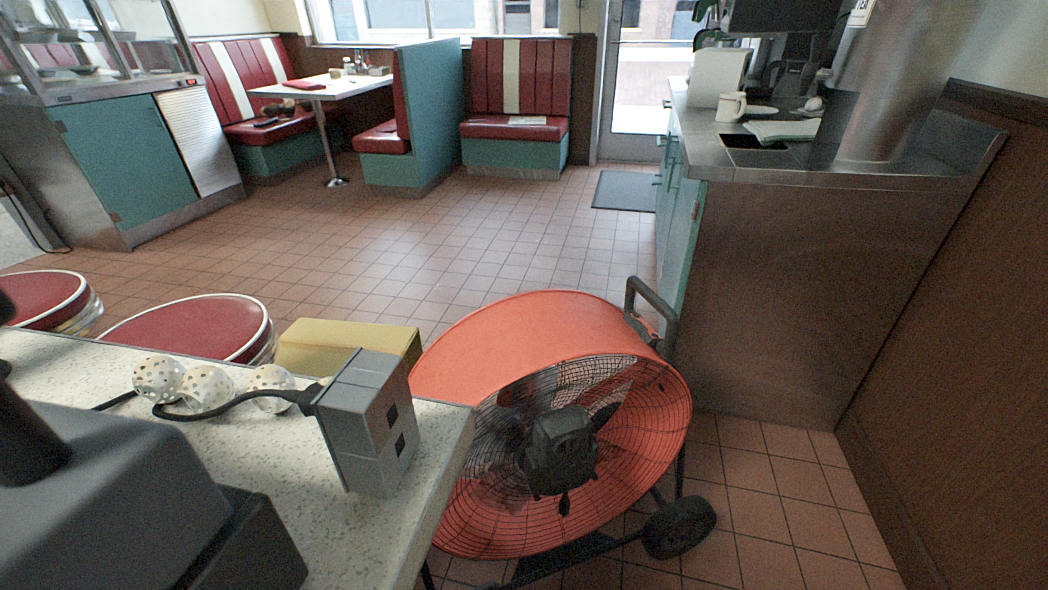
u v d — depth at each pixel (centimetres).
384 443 36.7
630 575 117.5
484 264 260.0
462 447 46.3
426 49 322.4
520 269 254.5
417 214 323.6
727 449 150.2
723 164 118.8
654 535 111.2
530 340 83.8
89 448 21.5
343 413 33.5
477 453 100.3
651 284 239.1
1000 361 97.5
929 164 114.8
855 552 122.5
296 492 40.0
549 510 110.0
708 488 138.2
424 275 250.3
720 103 158.7
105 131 255.2
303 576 33.2
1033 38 101.8
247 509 27.6
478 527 111.8
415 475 41.3
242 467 42.3
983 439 99.4
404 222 312.0
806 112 156.9
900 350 128.4
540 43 360.1
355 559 35.1
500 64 372.8
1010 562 91.5
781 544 124.0
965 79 119.0
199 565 25.0
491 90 383.6
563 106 376.0
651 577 117.1
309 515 38.2
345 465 37.5
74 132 242.4
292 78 427.1
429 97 335.8
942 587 105.3
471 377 81.9
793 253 125.1
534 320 88.6
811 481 140.0
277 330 209.2
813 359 141.6
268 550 29.2
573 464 93.3
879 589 115.2
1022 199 97.7
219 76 355.5
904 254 118.6
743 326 141.1
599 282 241.6
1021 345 93.5
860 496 135.9
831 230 119.5
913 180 109.2
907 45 101.2
